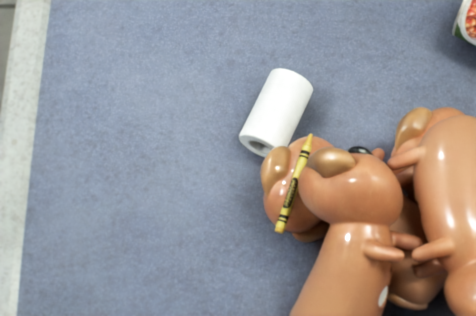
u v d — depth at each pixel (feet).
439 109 3.107
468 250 2.706
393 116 3.312
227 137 3.294
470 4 3.234
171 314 3.028
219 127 3.311
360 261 2.741
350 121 3.308
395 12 3.490
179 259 3.109
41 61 3.439
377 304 2.782
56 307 3.043
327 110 3.329
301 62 3.412
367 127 3.297
